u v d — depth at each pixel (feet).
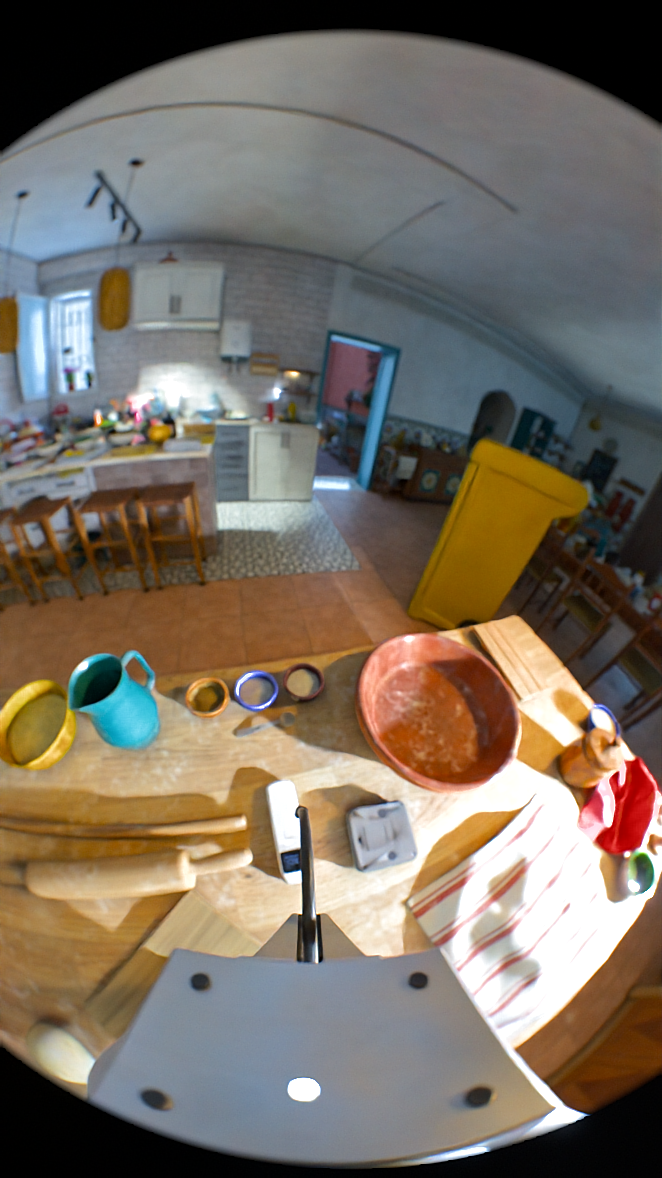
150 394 7.485
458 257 4.732
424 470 12.517
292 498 10.983
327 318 7.855
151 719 1.194
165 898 0.736
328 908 0.873
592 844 1.105
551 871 0.940
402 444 11.513
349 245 5.217
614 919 0.678
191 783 1.193
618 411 11.629
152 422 5.427
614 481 13.185
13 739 0.865
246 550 7.755
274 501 10.784
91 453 4.087
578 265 2.947
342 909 0.877
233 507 9.813
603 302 3.778
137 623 5.026
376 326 8.494
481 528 4.958
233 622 5.634
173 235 3.843
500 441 14.671
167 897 0.742
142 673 4.246
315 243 5.221
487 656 2.332
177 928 0.630
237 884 0.883
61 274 3.063
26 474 3.208
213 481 6.874
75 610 4.813
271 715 1.608
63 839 0.731
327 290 7.078
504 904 0.837
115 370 6.562
